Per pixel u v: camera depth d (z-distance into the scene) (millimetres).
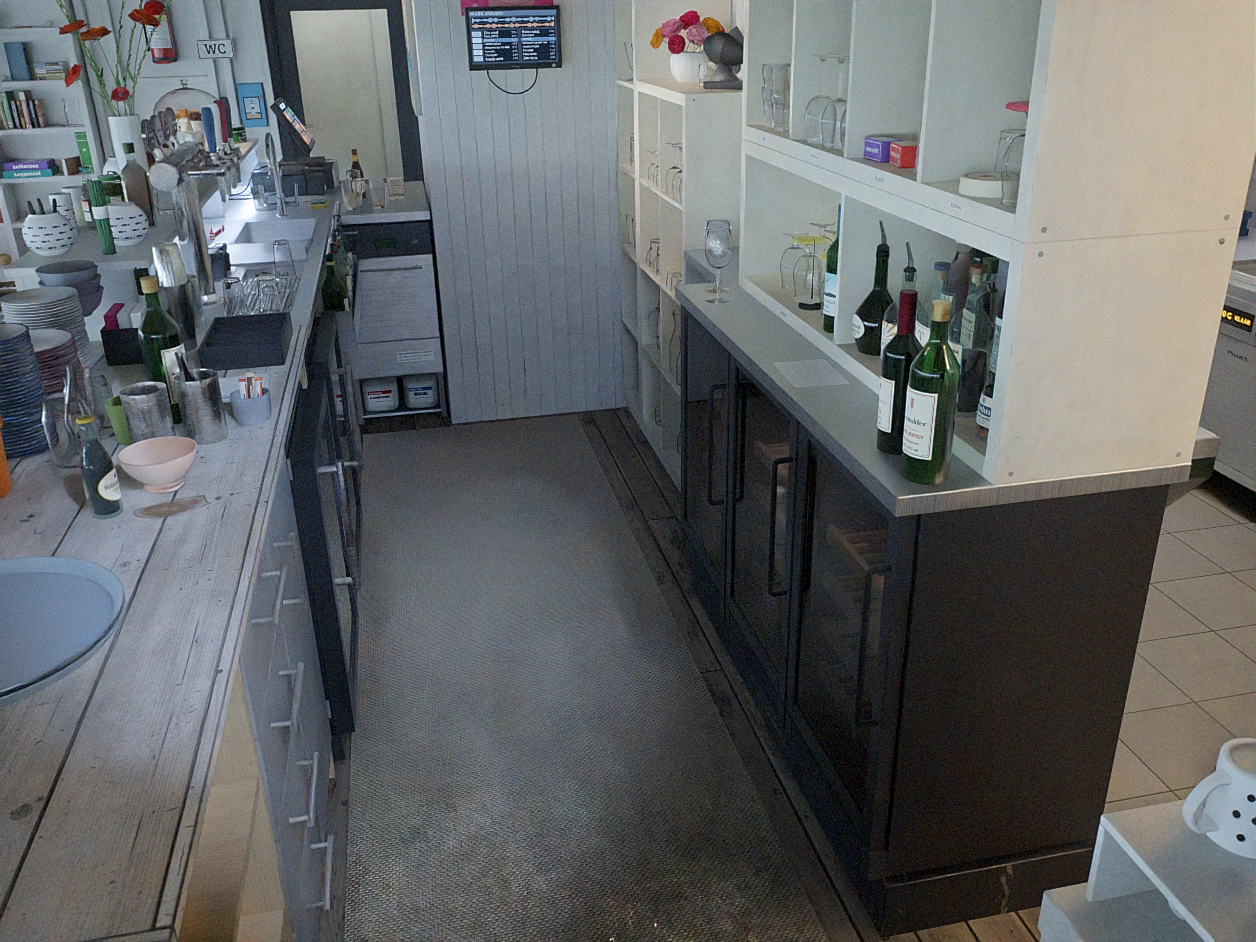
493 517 4100
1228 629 3294
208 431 2200
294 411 2704
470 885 2394
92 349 2850
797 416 2252
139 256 2900
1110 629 2046
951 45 1907
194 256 3177
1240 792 1085
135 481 2047
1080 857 2276
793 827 2548
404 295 4828
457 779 2722
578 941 2246
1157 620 3349
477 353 4925
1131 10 1565
